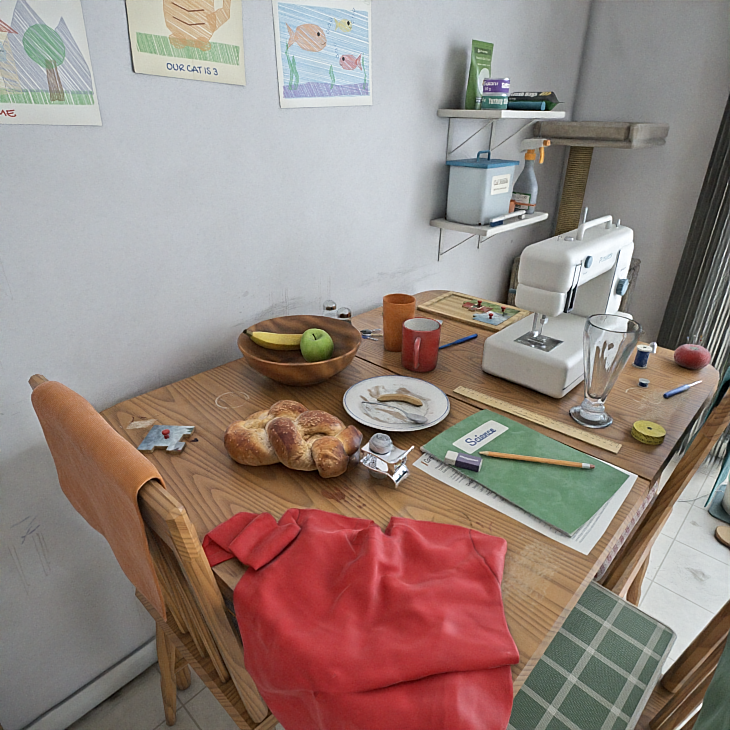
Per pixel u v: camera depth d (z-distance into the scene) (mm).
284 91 1051
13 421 872
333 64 1118
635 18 1782
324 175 1199
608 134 1594
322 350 1049
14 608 979
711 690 528
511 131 1732
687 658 751
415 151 1407
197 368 1111
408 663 497
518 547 655
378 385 998
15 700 1043
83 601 1086
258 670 549
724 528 1704
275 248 1162
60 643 1078
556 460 792
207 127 958
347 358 980
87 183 840
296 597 576
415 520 693
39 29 731
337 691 484
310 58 1071
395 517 691
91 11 770
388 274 1491
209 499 726
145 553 541
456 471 790
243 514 682
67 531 1009
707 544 1663
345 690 484
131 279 944
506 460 803
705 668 658
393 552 615
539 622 559
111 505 579
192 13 875
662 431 869
